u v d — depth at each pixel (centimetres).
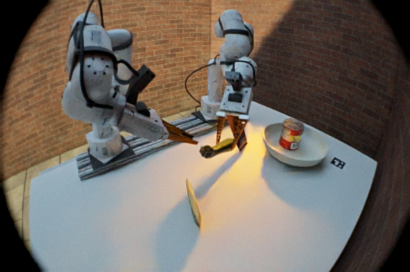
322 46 147.5
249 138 87.9
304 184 62.0
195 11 227.9
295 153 75.9
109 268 34.6
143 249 41.3
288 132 74.0
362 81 127.3
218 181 64.3
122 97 32.9
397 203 23.2
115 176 64.2
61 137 185.1
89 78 23.2
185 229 47.9
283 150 77.5
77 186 57.5
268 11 176.0
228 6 214.6
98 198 54.3
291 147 76.6
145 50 214.4
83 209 49.3
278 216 51.2
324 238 42.3
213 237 46.0
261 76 221.3
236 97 56.9
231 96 57.5
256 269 37.4
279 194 58.7
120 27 179.7
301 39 162.2
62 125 181.2
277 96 213.4
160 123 37.0
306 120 192.9
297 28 159.9
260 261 39.2
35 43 115.3
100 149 63.8
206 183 63.4
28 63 119.3
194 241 44.8
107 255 37.7
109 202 53.6
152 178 64.6
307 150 77.3
